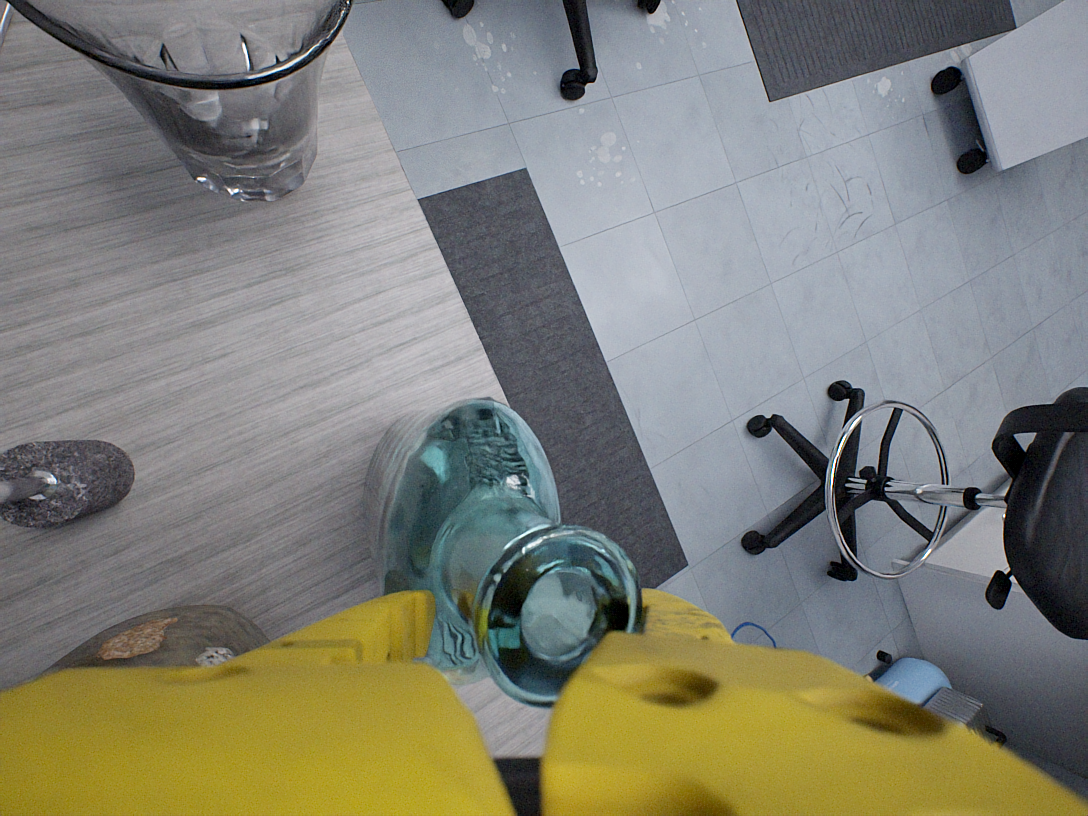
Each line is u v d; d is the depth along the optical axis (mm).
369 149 222
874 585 1664
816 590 1566
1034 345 2023
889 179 1707
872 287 1671
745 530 1462
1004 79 1611
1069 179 2131
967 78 1675
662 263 1362
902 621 1714
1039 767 1514
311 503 212
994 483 1916
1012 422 913
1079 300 2153
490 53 1187
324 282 215
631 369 1323
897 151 1723
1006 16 1960
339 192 217
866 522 1652
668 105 1373
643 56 1345
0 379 176
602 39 1299
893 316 1709
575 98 1252
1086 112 1503
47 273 181
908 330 1737
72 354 183
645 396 1339
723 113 1444
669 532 1358
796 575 1535
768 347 1500
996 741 1336
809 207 1567
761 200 1494
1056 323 2085
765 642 1487
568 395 1249
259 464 205
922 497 1235
